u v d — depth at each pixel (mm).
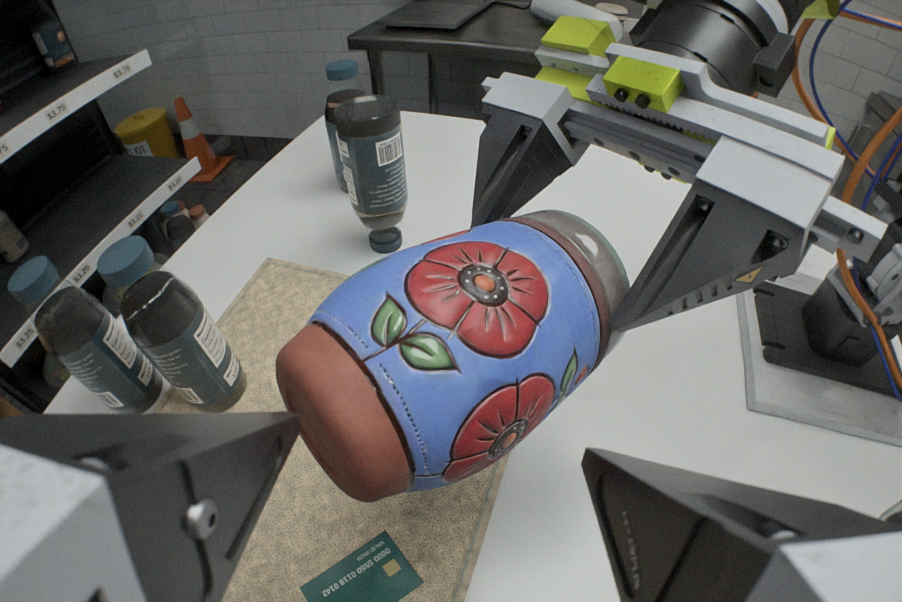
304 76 1791
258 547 327
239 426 74
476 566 331
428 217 598
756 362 434
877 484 357
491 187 200
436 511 354
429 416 117
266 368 438
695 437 400
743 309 486
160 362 323
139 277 275
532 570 329
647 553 65
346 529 342
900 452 378
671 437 401
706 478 76
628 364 453
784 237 121
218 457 58
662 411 418
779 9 139
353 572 319
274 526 340
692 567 53
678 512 59
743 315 483
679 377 443
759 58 144
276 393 420
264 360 444
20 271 268
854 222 115
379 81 1190
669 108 149
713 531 51
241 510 69
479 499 362
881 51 1025
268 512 347
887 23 233
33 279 262
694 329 484
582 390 433
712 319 494
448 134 751
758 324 467
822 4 168
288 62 1749
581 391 433
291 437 93
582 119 190
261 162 2231
